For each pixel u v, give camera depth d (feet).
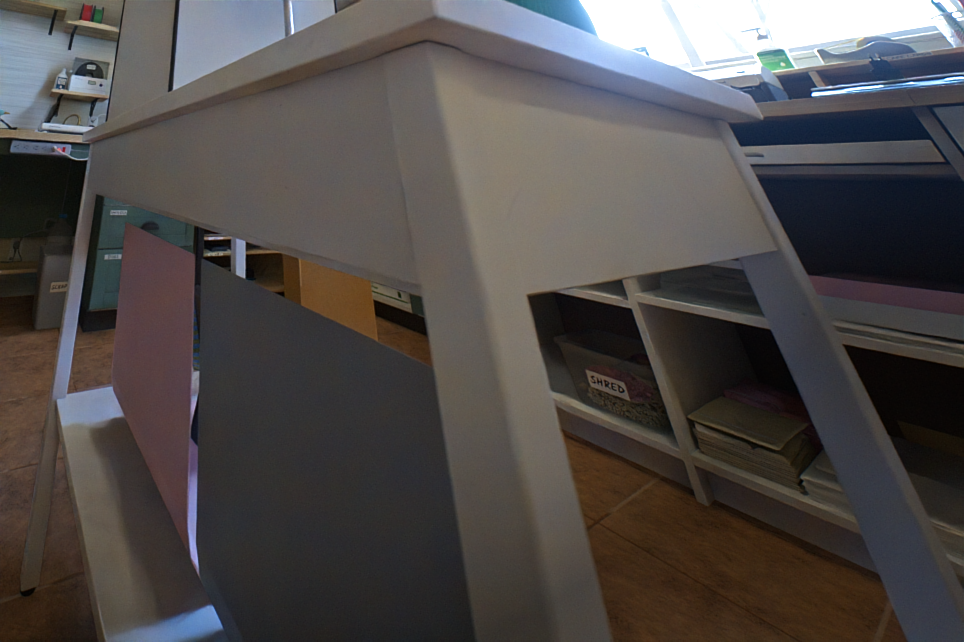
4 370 4.412
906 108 2.464
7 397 3.892
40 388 4.084
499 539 0.397
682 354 3.364
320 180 0.769
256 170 0.977
